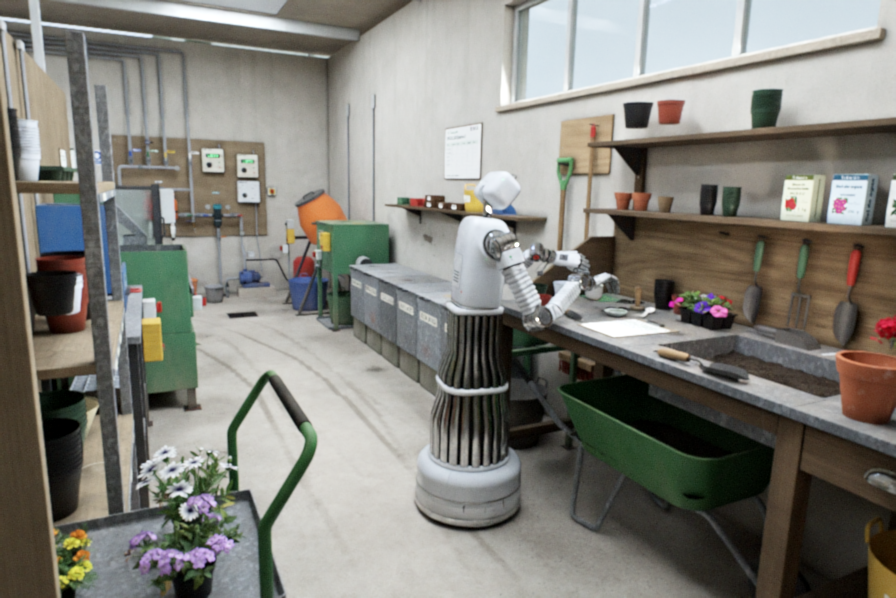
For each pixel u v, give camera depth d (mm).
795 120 2253
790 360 2125
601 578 2230
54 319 1668
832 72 2121
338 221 6145
